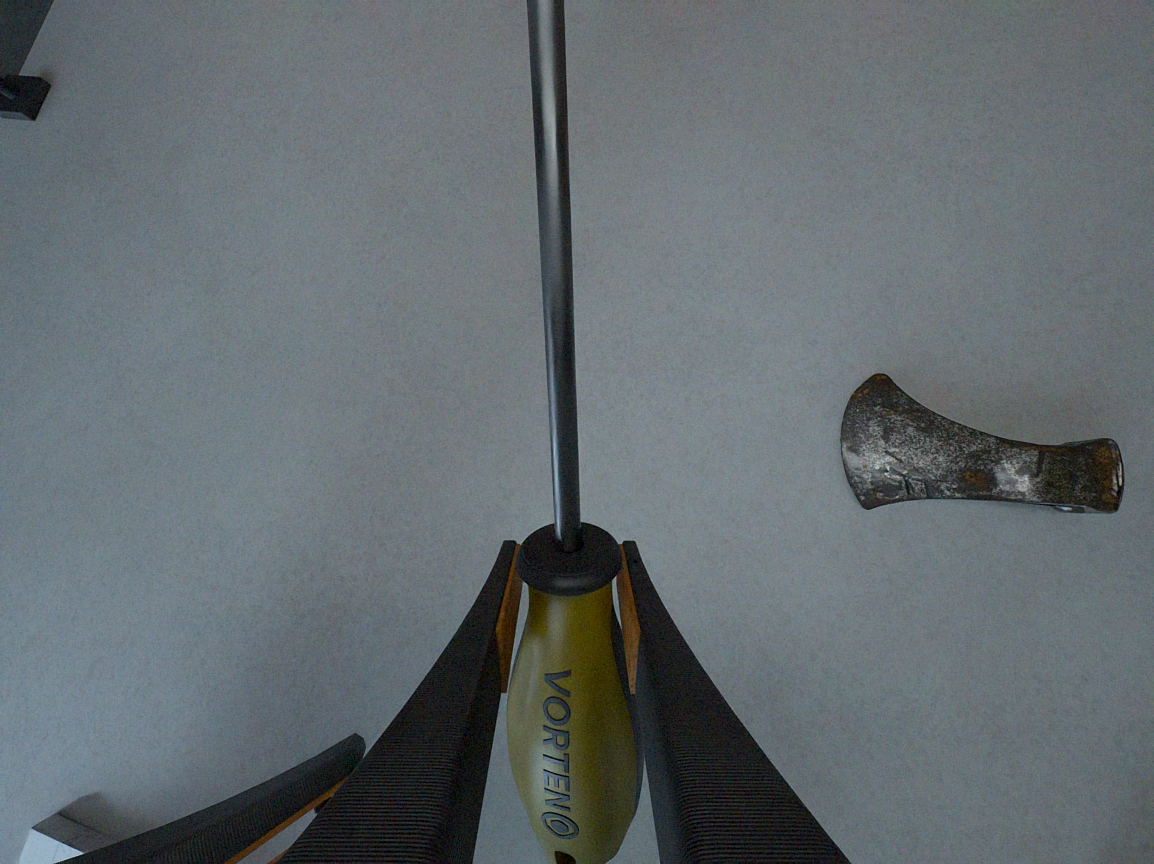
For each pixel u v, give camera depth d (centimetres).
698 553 33.1
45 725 37.8
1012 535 30.5
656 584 33.1
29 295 47.1
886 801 28.8
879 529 31.8
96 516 41.0
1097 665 28.6
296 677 35.6
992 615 29.8
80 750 37.0
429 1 46.9
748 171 38.3
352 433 38.9
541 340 38.0
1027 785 27.9
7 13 186.3
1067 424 31.3
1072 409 31.5
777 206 37.3
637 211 39.0
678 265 37.6
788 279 36.0
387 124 44.7
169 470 40.8
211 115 48.3
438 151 43.2
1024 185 34.8
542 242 7.1
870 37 39.0
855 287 35.2
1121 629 28.7
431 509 36.6
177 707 36.5
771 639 31.4
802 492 32.9
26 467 43.1
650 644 7.1
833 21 39.8
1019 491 28.6
